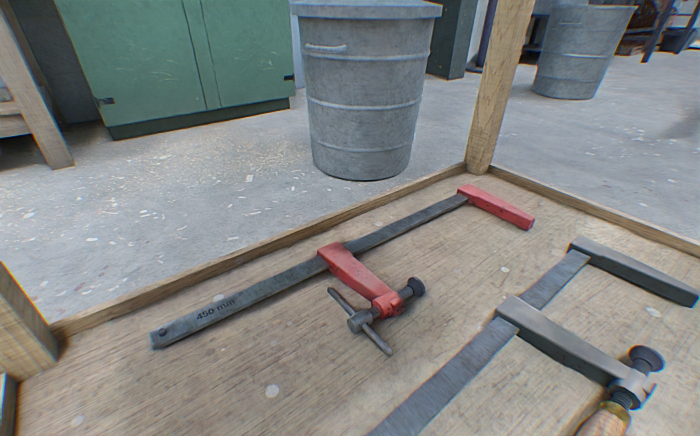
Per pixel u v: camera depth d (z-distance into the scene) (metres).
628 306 0.422
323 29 0.920
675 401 0.322
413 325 0.394
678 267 0.484
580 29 1.930
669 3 3.171
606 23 1.879
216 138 1.504
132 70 1.346
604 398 0.324
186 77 1.473
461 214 0.597
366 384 0.333
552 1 2.952
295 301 0.423
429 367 0.349
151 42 1.343
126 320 0.395
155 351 0.361
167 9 1.328
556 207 0.620
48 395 0.321
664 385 0.335
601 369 0.323
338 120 1.052
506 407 0.316
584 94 2.115
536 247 0.520
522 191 0.671
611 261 0.463
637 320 0.403
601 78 2.100
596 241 0.534
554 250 0.514
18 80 1.060
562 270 0.455
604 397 0.325
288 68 1.740
